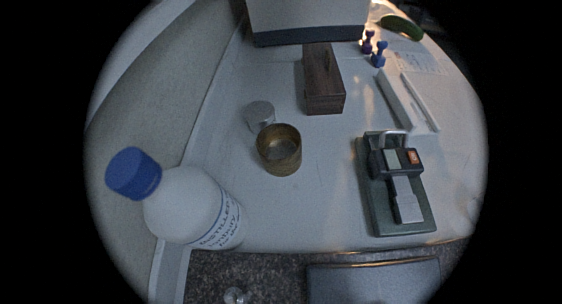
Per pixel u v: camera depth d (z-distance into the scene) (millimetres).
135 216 176
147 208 120
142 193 104
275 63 456
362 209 240
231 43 452
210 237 159
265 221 245
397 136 260
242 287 172
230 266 192
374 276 154
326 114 336
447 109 319
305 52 378
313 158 290
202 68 333
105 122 145
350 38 470
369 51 429
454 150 270
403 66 401
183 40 269
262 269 188
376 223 209
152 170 107
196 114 313
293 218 243
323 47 384
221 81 386
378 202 221
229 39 473
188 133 288
